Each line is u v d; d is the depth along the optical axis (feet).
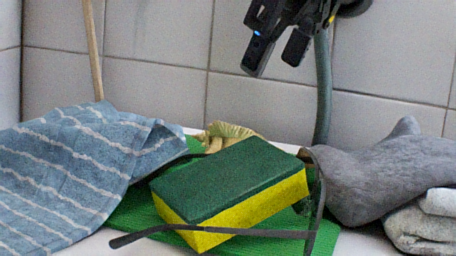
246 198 1.321
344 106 2.258
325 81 2.144
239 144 1.529
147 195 1.594
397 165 1.509
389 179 1.467
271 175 1.361
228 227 1.195
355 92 2.236
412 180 1.436
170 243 1.364
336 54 2.217
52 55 2.601
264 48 1.664
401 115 2.196
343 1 2.056
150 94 2.498
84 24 2.511
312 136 2.327
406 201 1.450
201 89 2.423
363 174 1.512
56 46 2.581
